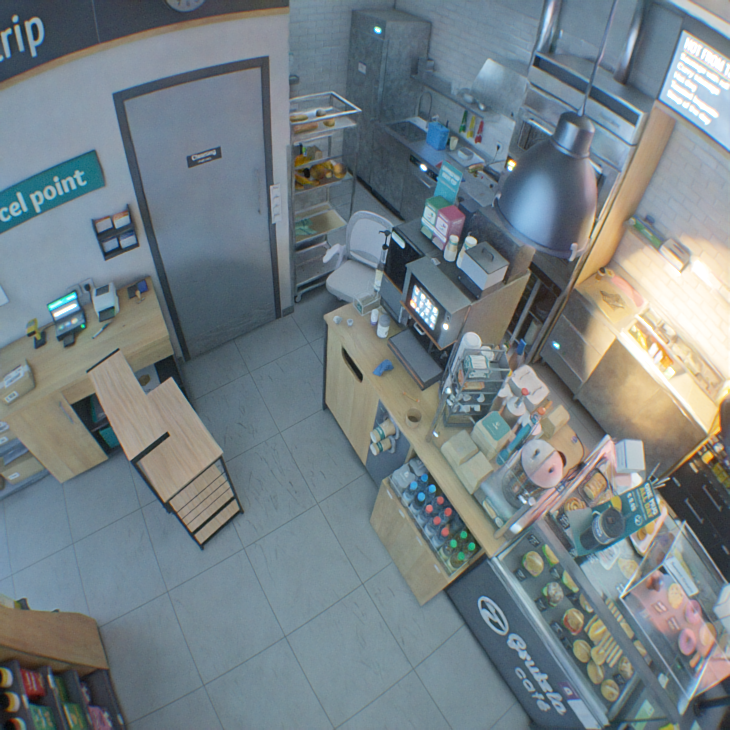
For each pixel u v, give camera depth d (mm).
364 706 2034
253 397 3244
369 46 3999
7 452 2189
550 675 1585
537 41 2807
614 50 2437
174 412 2181
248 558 2511
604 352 2919
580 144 1247
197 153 2316
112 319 2396
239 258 3057
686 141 2242
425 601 2305
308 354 3543
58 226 2023
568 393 3513
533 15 2901
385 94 4272
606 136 2191
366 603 2406
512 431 2121
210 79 2057
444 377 2192
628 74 2274
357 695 2071
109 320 2390
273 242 3152
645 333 2717
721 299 2395
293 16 3755
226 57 2022
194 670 2056
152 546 2470
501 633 1861
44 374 2102
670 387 2456
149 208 2350
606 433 3278
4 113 1444
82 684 1711
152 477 1945
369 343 2405
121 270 2489
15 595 2073
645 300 3022
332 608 2373
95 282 2412
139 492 2679
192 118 2151
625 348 2728
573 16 2592
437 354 2156
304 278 3815
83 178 1947
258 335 3625
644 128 2016
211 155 2382
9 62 1301
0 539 2270
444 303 1785
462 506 1858
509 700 2055
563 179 1294
